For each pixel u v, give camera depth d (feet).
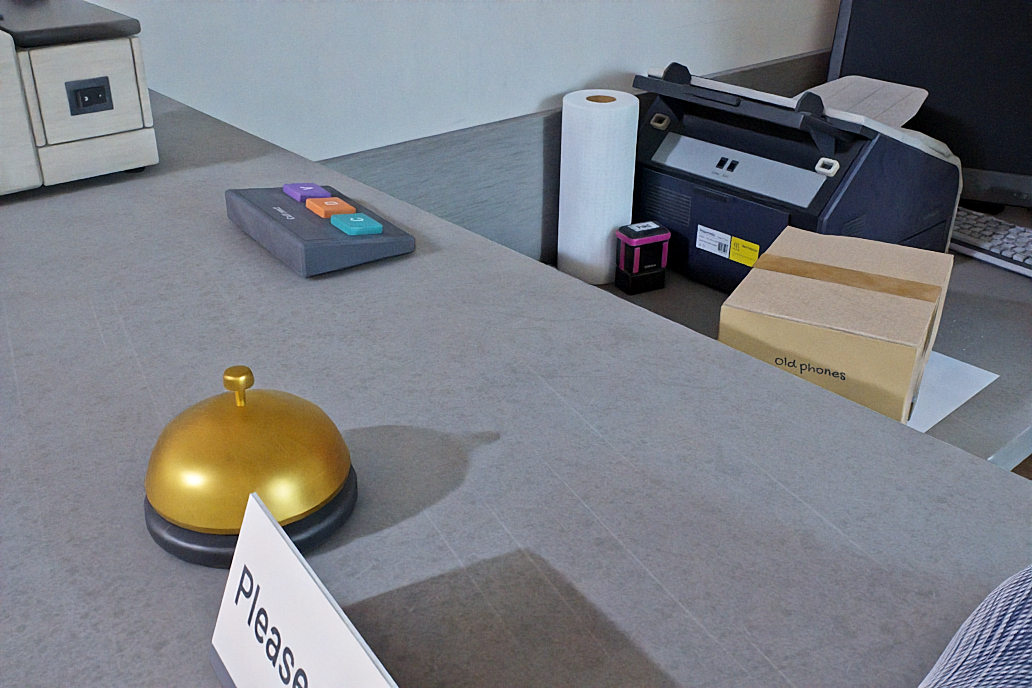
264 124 3.916
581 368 1.773
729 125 4.827
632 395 1.694
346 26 4.003
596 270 4.926
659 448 1.554
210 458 1.273
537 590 1.268
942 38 5.729
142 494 1.432
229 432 1.292
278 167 2.732
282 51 3.859
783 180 4.521
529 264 2.174
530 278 2.110
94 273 2.101
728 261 4.788
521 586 1.274
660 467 1.509
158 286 2.049
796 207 4.434
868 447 1.564
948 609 1.248
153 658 1.158
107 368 1.750
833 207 4.347
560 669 1.152
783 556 1.332
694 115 4.965
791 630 1.212
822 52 6.141
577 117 4.627
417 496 1.437
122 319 1.916
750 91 4.632
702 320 4.634
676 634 1.203
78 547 1.329
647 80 4.665
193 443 1.292
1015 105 5.640
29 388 1.686
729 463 1.521
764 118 4.249
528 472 1.493
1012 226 5.501
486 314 1.957
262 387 1.700
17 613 1.219
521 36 4.614
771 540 1.361
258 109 3.877
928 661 1.171
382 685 0.872
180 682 1.127
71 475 1.470
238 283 2.067
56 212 2.410
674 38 5.307
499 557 1.323
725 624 1.219
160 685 1.123
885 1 5.810
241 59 3.761
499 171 4.727
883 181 4.566
